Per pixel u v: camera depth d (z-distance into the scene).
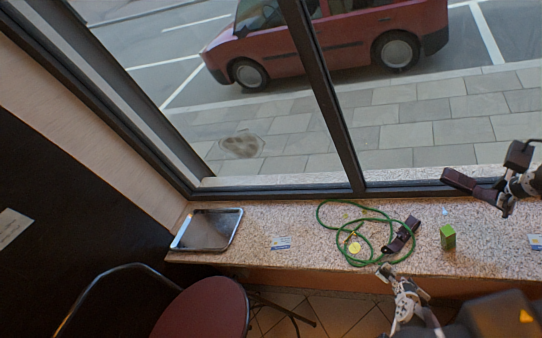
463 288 1.364
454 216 1.112
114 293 1.117
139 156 1.322
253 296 1.199
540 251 0.949
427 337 0.495
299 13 0.749
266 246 1.230
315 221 1.259
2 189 0.869
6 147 0.882
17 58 0.977
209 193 1.490
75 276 1.009
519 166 0.654
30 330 0.908
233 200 1.472
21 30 0.954
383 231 1.143
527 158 0.657
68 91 1.091
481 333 0.448
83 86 1.092
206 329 1.052
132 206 1.203
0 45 0.947
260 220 1.340
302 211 1.316
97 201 1.084
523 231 1.007
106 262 1.098
